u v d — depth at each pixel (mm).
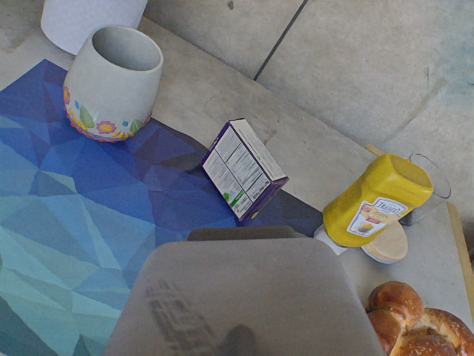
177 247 75
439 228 653
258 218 454
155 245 364
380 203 401
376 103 770
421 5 634
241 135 413
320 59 734
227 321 53
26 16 471
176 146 457
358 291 460
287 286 61
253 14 702
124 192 382
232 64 774
